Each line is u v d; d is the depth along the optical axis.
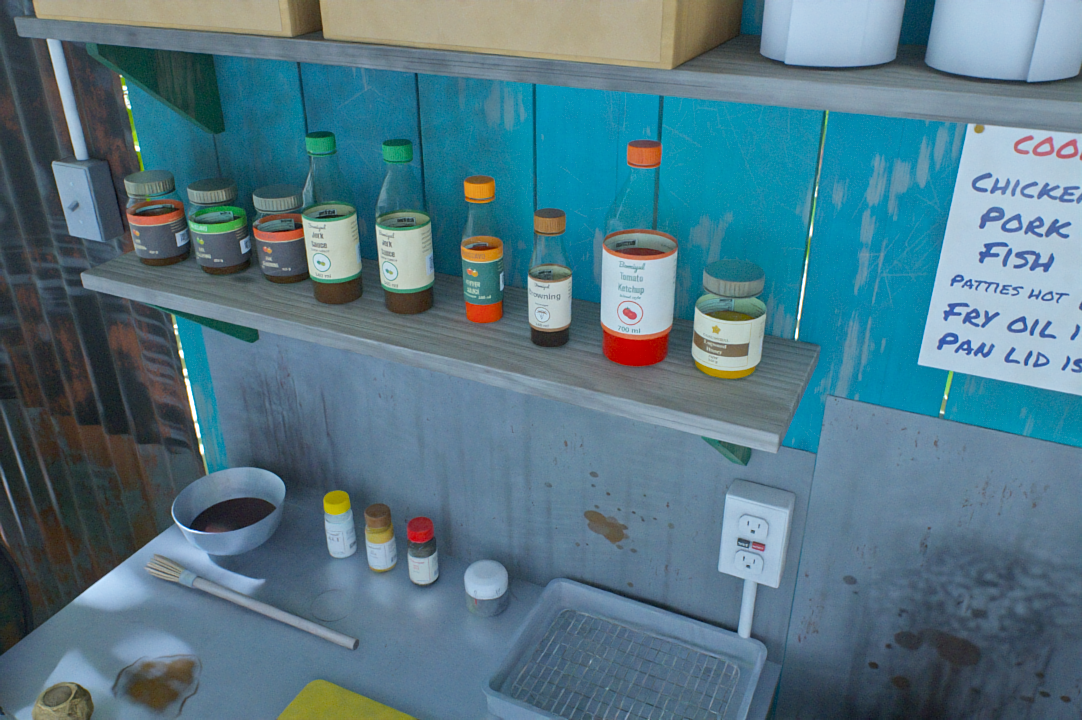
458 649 1.257
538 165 1.070
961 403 0.970
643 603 1.269
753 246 0.997
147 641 1.275
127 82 1.304
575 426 1.208
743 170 0.966
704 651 1.243
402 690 1.195
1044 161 0.835
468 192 0.996
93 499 1.863
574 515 1.276
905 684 1.148
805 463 1.080
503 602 1.311
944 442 0.993
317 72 1.153
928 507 1.034
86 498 1.860
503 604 1.312
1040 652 1.050
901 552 1.074
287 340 1.381
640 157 0.877
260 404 1.473
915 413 0.994
